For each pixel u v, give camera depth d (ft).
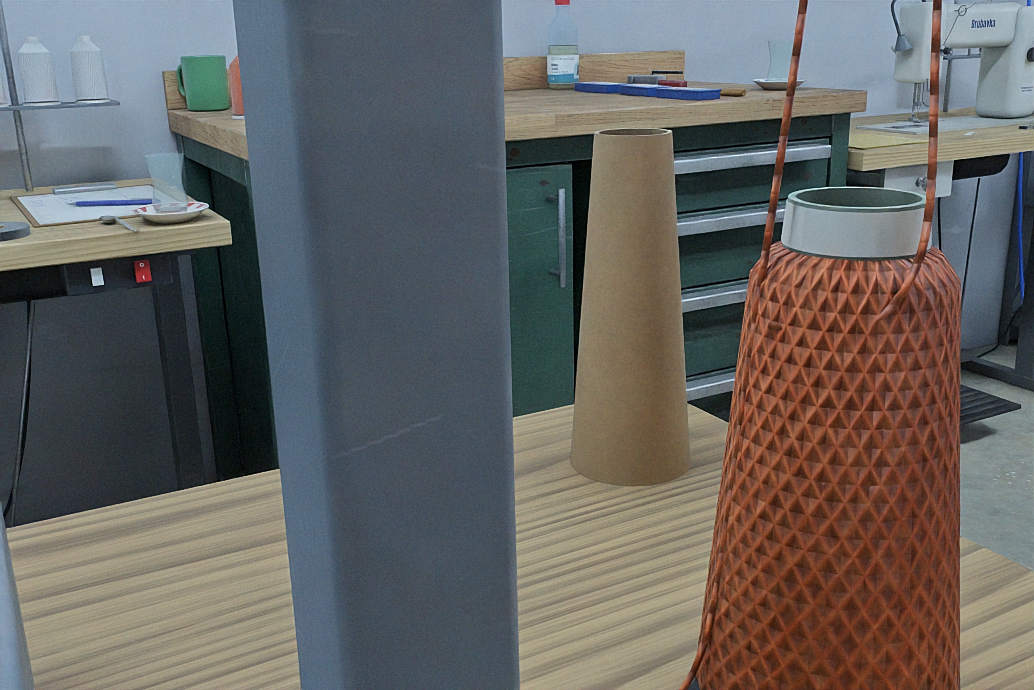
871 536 0.907
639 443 1.668
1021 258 10.141
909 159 6.898
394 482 0.322
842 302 0.871
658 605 1.341
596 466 1.701
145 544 1.535
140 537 1.556
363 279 0.300
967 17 7.807
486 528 0.343
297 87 0.280
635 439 1.666
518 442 1.872
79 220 4.909
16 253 4.466
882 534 0.907
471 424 0.330
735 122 6.124
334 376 0.304
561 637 1.276
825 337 0.882
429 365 0.317
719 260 6.462
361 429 0.312
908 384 0.882
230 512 1.629
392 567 0.329
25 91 5.689
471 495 0.337
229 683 1.204
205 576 1.440
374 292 0.303
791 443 0.916
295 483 0.349
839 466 0.899
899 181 6.998
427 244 0.307
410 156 0.297
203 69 6.095
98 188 5.790
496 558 0.348
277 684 1.199
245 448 6.914
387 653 0.337
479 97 0.303
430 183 0.303
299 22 0.275
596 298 1.644
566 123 5.572
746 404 0.958
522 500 1.644
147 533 1.568
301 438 0.332
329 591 0.332
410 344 0.313
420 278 0.309
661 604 1.343
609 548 1.488
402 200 0.300
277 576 1.435
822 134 6.604
